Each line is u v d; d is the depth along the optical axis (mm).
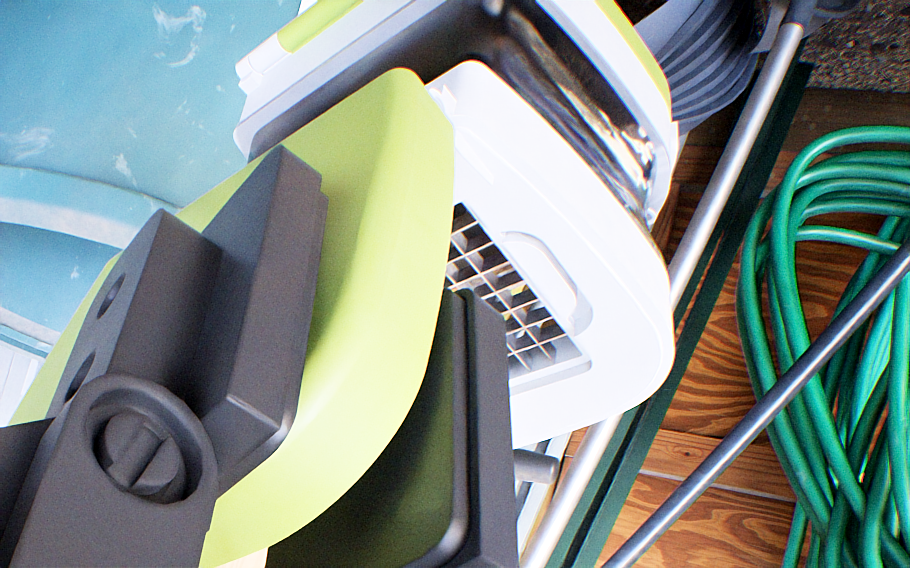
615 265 137
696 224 1119
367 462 87
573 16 152
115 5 337
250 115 187
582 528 1715
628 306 143
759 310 1270
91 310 93
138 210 319
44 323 603
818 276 1632
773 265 1232
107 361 72
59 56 339
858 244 1309
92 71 334
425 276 93
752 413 1076
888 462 1110
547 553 1158
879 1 1366
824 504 1205
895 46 1445
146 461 63
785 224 1227
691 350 1626
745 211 1605
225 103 337
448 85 128
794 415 1298
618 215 141
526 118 131
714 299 1616
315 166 112
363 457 86
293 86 177
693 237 1119
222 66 336
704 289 1628
